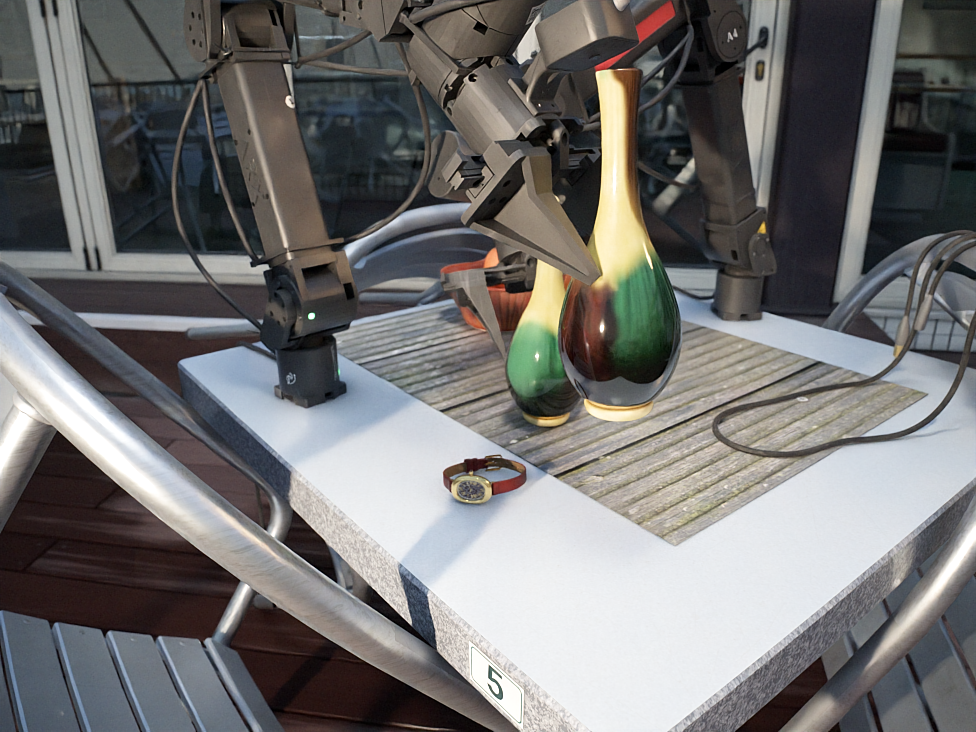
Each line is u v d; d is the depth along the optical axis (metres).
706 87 0.813
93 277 3.012
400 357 0.859
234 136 0.691
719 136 0.852
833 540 0.515
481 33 0.449
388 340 0.915
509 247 0.702
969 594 0.880
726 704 0.395
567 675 0.402
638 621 0.442
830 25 2.190
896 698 0.860
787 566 0.489
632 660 0.412
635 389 0.445
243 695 0.835
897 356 0.766
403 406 0.735
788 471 0.605
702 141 0.875
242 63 0.659
